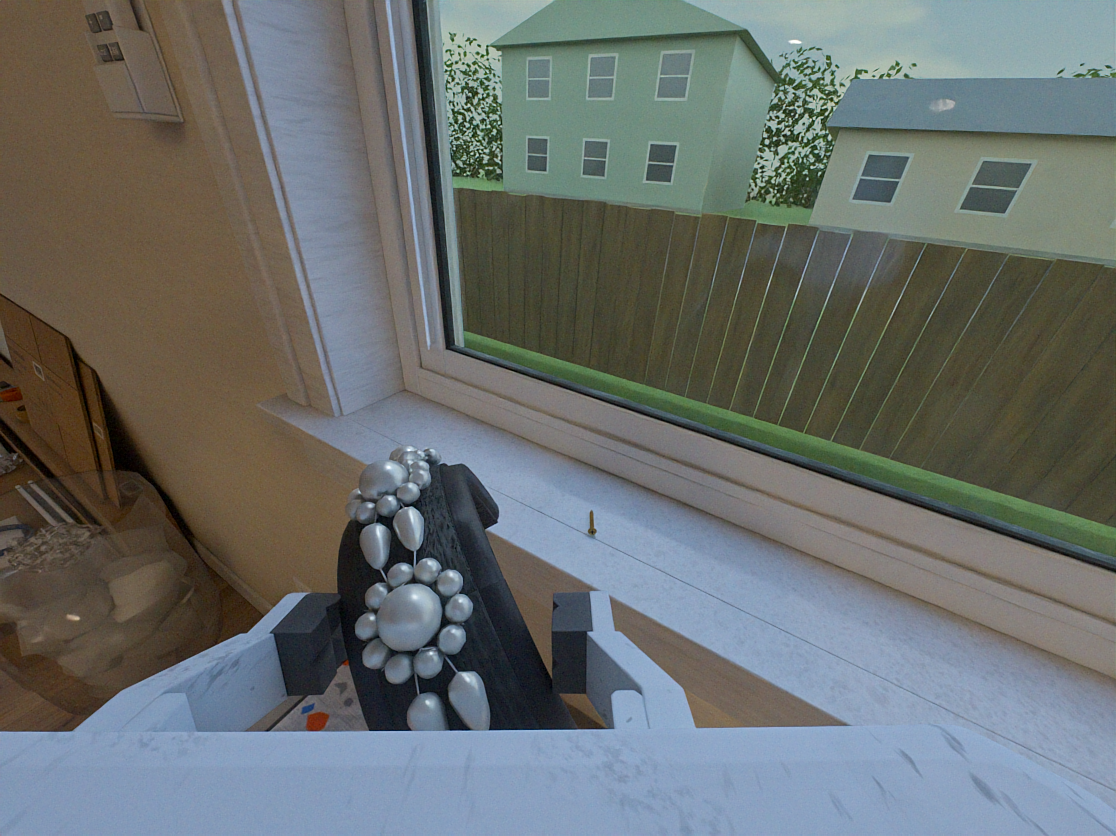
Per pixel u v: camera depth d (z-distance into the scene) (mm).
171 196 481
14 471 1787
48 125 575
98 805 52
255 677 91
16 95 588
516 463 440
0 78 591
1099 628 272
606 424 417
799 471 337
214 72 337
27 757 57
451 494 124
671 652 347
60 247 792
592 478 428
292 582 990
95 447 1229
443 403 529
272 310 443
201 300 562
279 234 388
